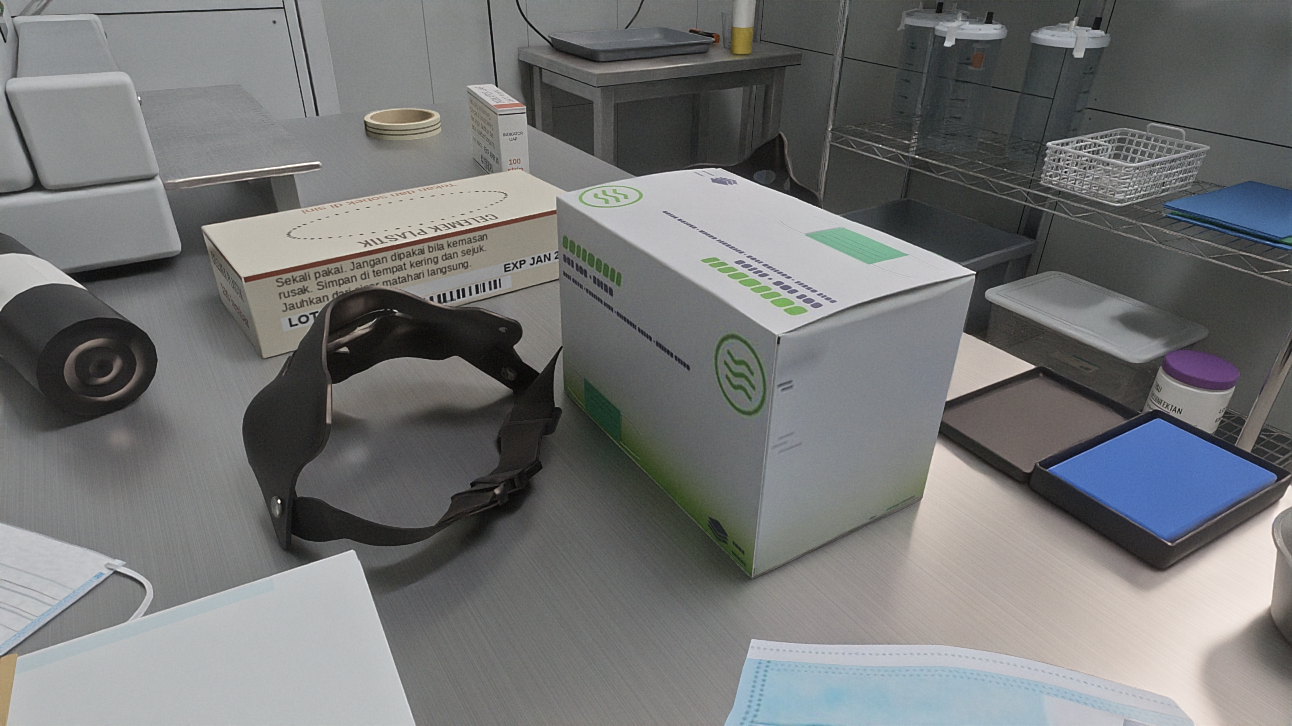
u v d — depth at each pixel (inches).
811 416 13.36
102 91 23.06
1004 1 77.23
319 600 11.64
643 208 16.59
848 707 11.94
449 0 85.32
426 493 16.50
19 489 16.48
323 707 10.11
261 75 56.64
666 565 14.80
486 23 88.40
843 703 12.01
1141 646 13.38
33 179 23.30
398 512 15.98
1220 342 69.16
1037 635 13.53
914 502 16.44
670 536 15.47
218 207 31.35
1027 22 75.90
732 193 17.48
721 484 14.56
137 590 14.14
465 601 13.98
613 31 94.42
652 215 16.23
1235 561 15.15
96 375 18.32
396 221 23.52
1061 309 68.94
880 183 95.44
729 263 14.14
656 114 105.19
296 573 12.09
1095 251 76.04
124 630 11.14
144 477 16.85
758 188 17.98
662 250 14.74
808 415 13.30
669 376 15.22
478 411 19.16
